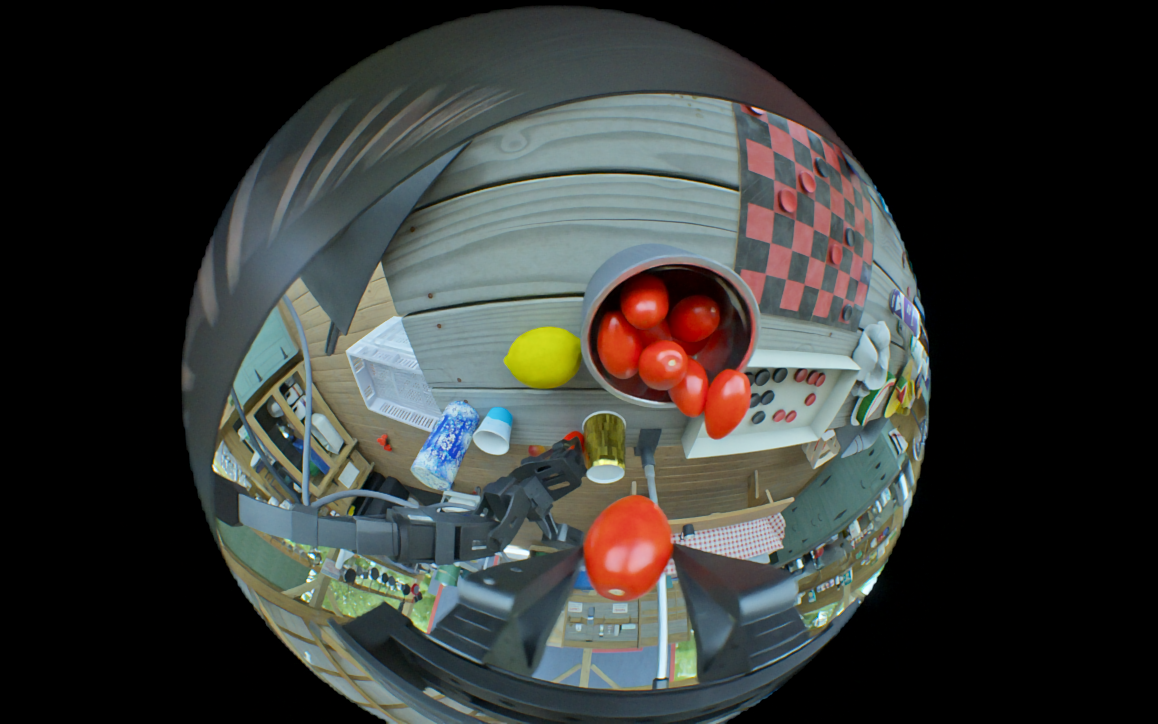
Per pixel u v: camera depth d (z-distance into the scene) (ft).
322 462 5.536
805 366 0.726
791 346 0.828
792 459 5.066
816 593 3.241
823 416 0.970
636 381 0.921
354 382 5.121
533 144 0.541
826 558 3.855
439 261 0.838
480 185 0.649
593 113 0.446
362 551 0.336
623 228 0.702
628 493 6.564
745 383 0.577
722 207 0.571
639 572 0.251
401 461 7.475
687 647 54.220
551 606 0.240
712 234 0.645
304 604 2.771
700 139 0.429
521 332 1.014
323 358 4.737
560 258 0.801
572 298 0.903
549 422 1.341
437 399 1.350
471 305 0.979
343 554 5.967
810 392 0.946
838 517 3.538
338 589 15.687
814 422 1.062
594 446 1.103
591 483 6.345
